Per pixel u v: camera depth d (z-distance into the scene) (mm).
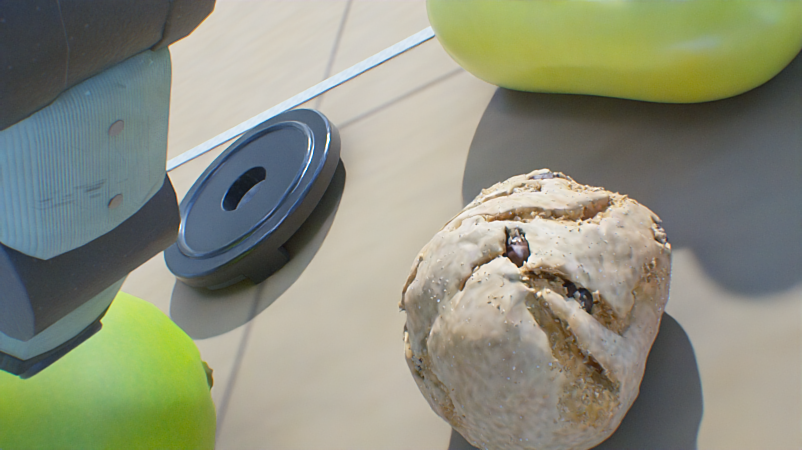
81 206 117
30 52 93
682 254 177
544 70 212
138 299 206
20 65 93
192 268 265
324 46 333
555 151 219
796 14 178
